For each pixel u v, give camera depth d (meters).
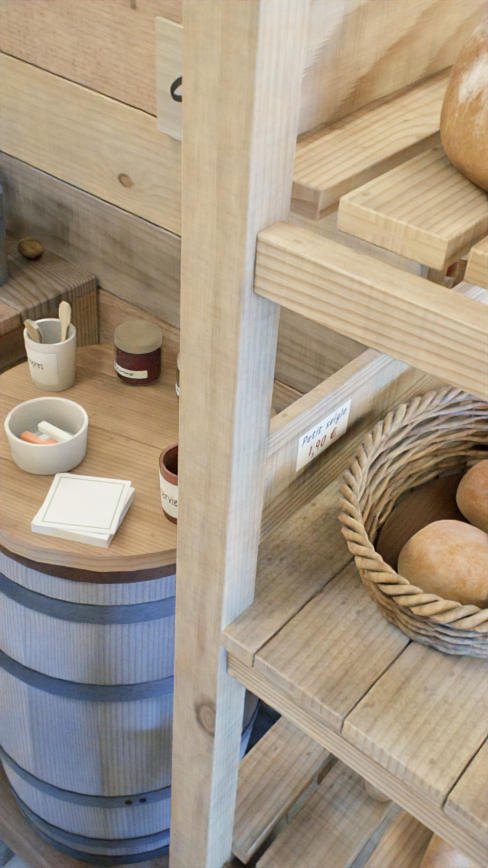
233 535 0.672
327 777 1.038
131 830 1.253
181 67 1.010
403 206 0.512
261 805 1.009
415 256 0.503
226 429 0.610
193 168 0.523
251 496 0.667
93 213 1.254
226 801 0.910
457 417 0.964
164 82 1.035
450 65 0.697
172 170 1.122
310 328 1.093
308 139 0.578
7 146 1.307
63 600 0.992
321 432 0.802
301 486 0.820
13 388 1.136
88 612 0.993
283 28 0.468
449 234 0.489
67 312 1.113
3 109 1.276
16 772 1.227
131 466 1.037
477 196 0.526
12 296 1.246
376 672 0.709
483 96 0.499
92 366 1.182
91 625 1.006
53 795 1.204
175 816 0.941
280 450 0.755
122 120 1.139
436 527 0.755
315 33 0.551
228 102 0.486
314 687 0.695
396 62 0.635
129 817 1.226
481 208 0.515
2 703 1.146
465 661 0.723
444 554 0.730
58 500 0.969
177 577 0.736
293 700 0.723
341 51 0.580
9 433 0.998
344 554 0.802
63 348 1.097
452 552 0.731
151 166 1.142
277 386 1.176
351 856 0.975
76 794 1.184
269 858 0.967
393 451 0.827
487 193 0.530
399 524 0.824
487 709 0.691
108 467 1.033
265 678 0.719
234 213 0.518
